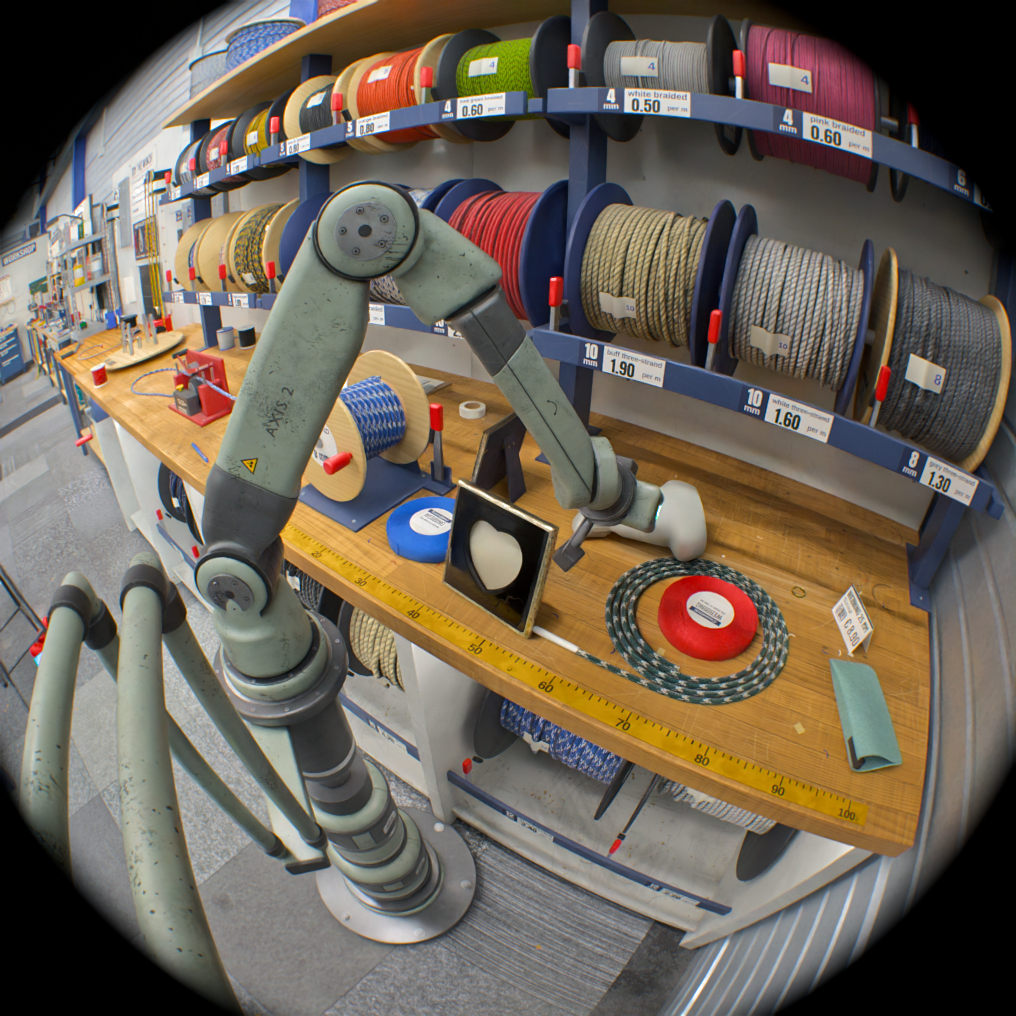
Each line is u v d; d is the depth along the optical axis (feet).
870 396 1.784
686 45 1.625
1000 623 1.280
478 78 2.211
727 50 1.609
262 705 1.594
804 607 2.209
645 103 1.635
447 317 1.186
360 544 2.579
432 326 2.827
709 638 1.981
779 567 2.460
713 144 2.431
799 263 1.938
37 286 15.733
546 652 2.041
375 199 0.929
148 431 3.735
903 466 1.677
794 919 1.740
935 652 1.898
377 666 3.759
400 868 2.741
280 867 3.426
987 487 1.419
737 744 1.634
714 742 1.653
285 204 3.834
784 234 2.492
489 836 3.748
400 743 3.696
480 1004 2.522
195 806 3.754
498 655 2.019
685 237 2.155
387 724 4.599
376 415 2.647
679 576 2.417
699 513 2.370
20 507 7.752
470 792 3.421
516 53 2.021
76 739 3.956
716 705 1.792
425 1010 2.437
